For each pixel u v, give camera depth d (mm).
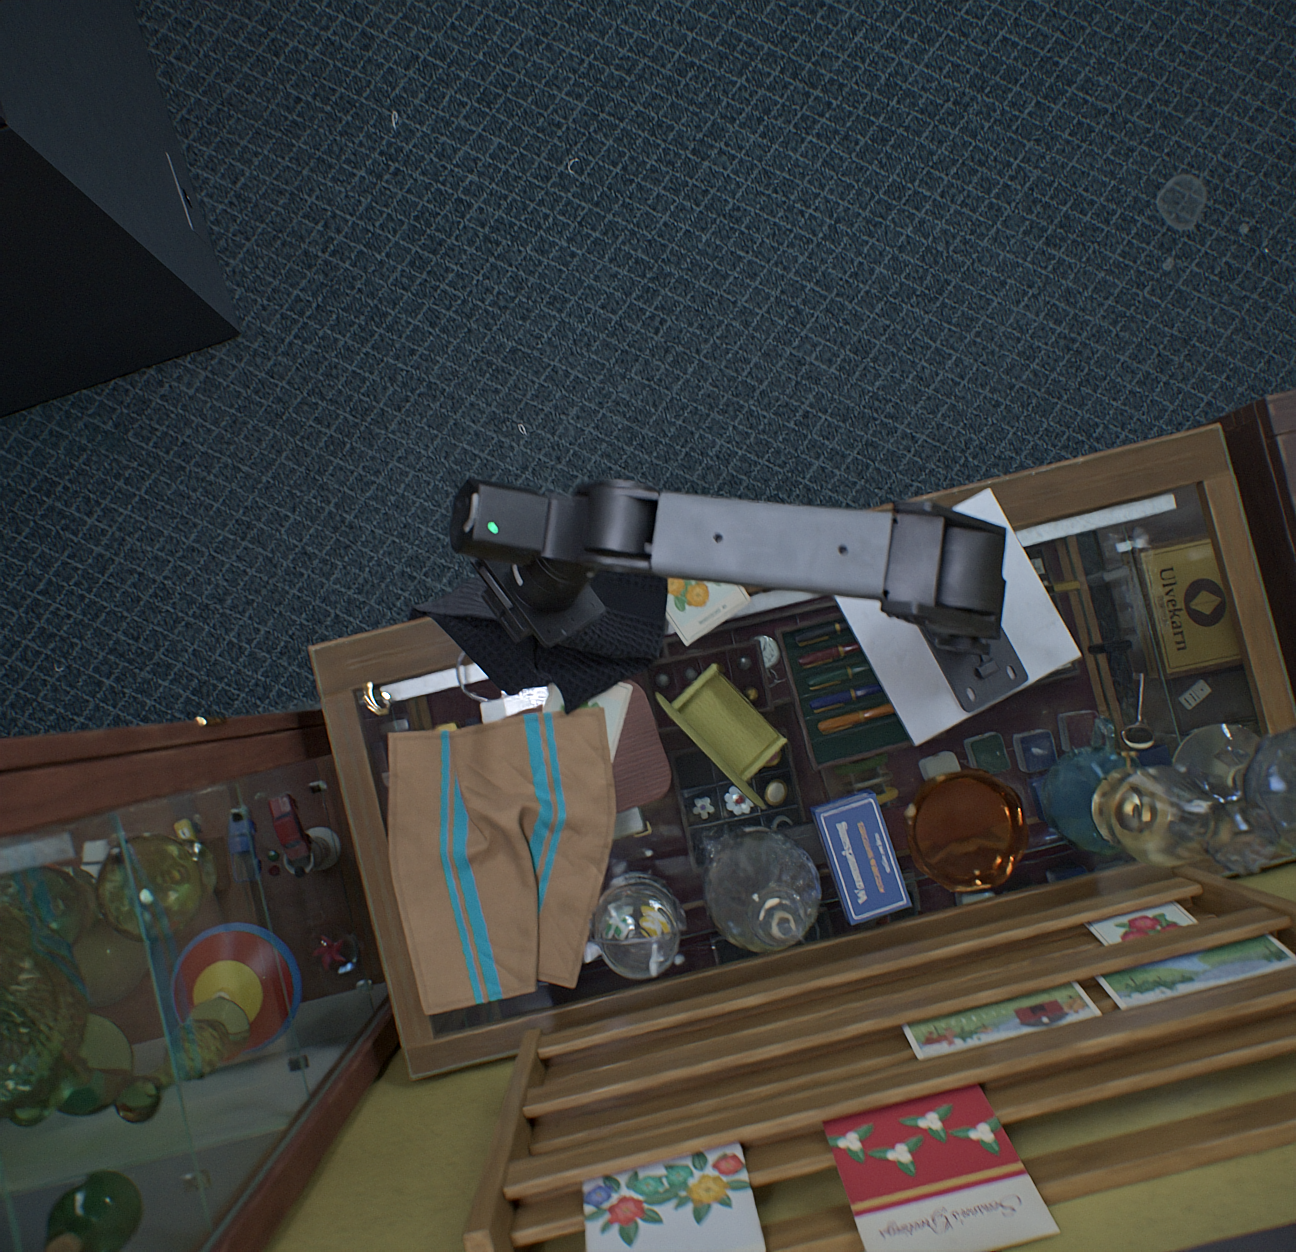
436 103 2299
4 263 1718
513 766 1298
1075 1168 746
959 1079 805
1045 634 1301
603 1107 983
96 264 1813
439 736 1303
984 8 2309
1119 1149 756
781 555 894
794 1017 1095
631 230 2290
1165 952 958
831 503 2270
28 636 2257
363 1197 1025
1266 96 2303
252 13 2306
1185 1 2310
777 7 2308
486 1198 781
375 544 2266
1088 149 2298
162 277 1928
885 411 2277
